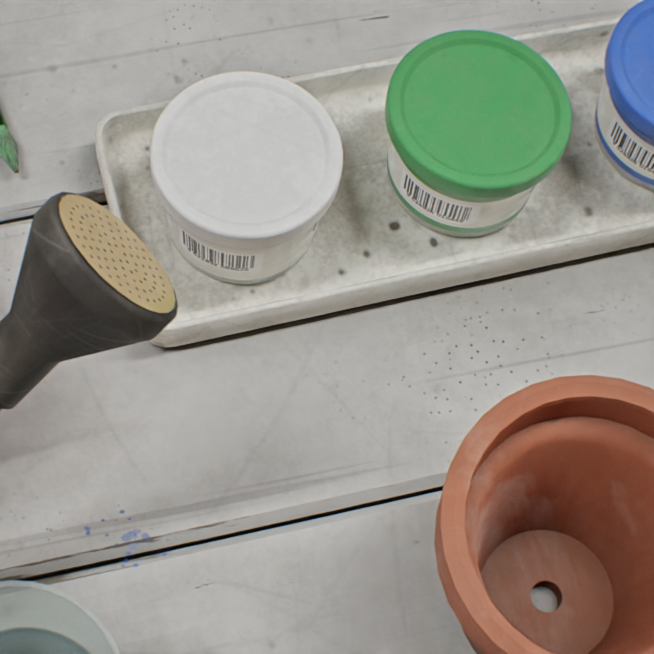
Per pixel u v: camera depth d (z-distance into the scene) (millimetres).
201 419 600
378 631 568
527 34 660
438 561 501
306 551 579
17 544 574
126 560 573
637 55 619
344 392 608
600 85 674
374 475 594
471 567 484
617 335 626
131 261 442
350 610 571
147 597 568
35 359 443
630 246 636
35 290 427
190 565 574
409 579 577
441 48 614
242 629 565
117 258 435
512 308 628
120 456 591
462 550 485
